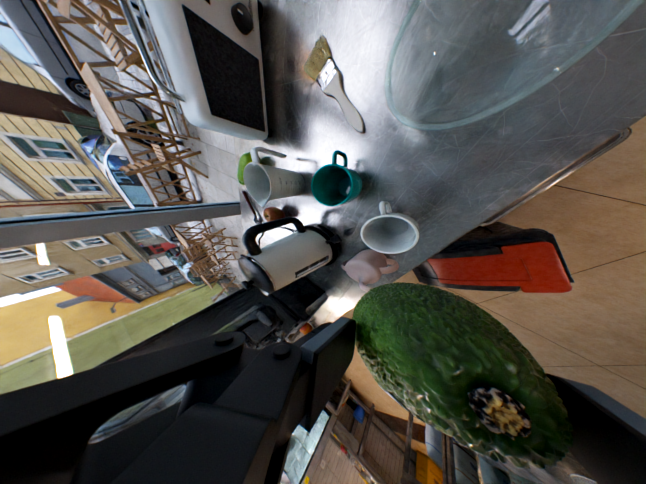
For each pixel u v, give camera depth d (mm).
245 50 241
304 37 229
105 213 517
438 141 199
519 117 156
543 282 437
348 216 337
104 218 508
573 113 139
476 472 1453
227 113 262
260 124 311
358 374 2807
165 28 193
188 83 221
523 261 440
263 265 259
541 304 817
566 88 136
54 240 464
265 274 252
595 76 127
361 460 2491
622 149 506
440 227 244
